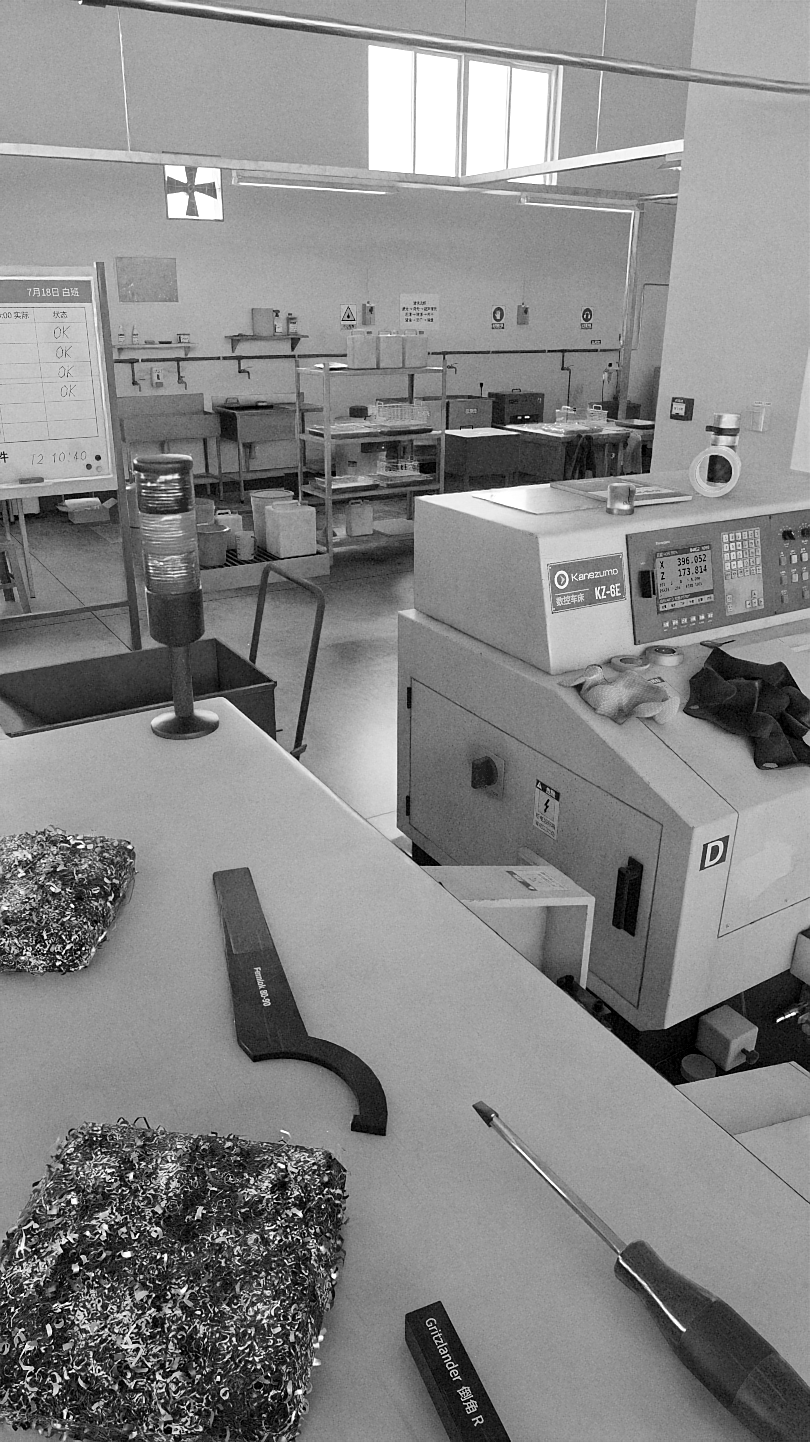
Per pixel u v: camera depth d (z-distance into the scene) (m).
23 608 6.045
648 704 1.666
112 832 0.765
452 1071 0.530
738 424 2.138
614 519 1.888
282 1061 0.536
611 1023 1.841
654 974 1.655
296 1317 0.369
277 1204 0.417
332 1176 0.434
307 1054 0.533
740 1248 0.430
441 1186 0.460
